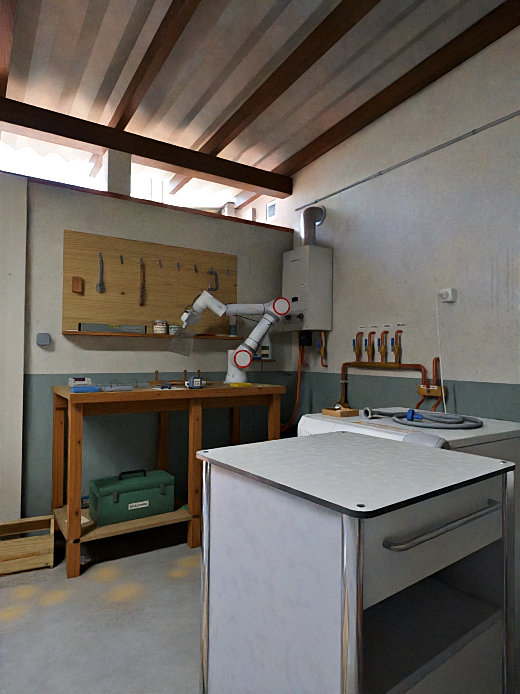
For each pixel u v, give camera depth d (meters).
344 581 0.592
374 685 0.634
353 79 2.606
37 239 2.566
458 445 1.223
